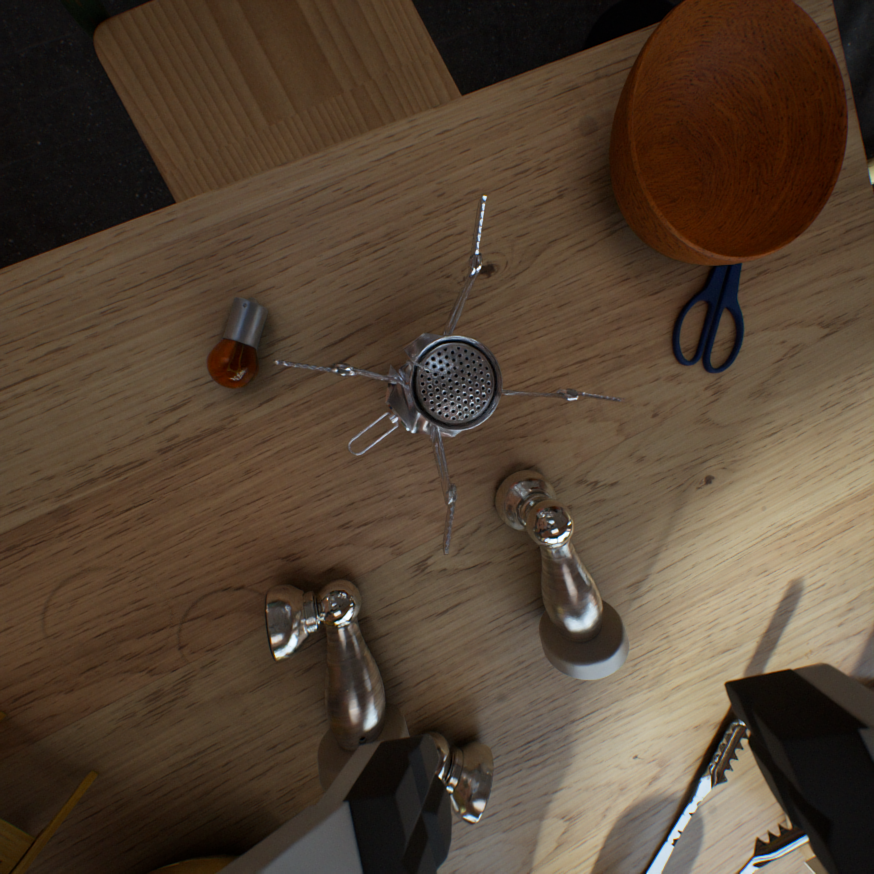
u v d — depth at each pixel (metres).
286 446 0.202
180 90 0.418
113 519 0.191
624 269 0.223
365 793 0.058
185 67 0.416
